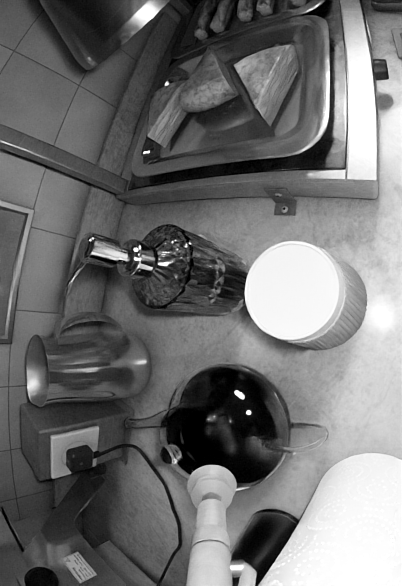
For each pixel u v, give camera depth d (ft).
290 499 0.833
